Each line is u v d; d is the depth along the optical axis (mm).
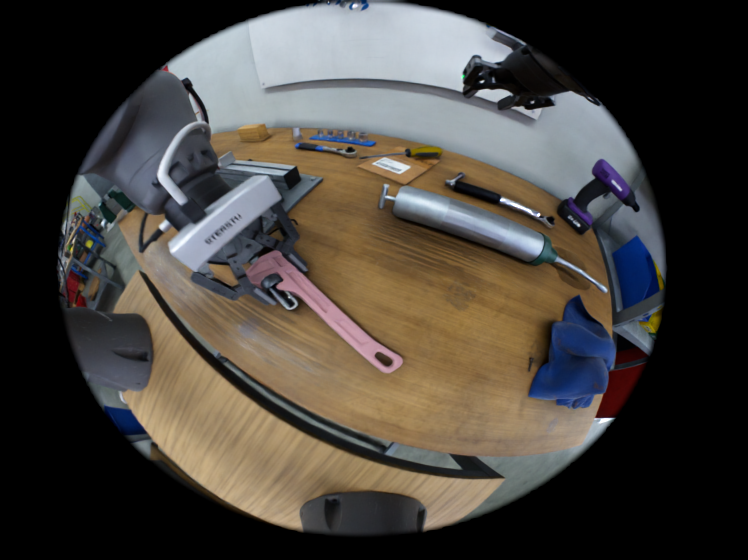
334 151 425
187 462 128
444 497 127
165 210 123
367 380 194
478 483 136
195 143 102
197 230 94
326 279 258
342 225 305
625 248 228
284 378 192
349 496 139
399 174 374
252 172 329
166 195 102
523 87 102
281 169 327
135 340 227
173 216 119
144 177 79
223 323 223
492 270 263
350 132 451
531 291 244
